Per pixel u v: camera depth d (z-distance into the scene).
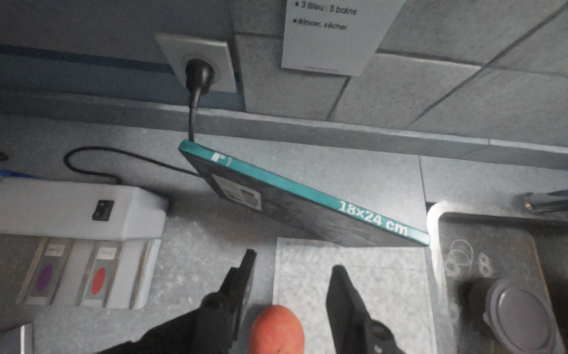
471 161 0.464
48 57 0.275
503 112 0.308
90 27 0.228
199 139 0.423
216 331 0.072
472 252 0.594
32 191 0.264
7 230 0.249
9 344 0.290
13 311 0.313
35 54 0.271
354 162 0.438
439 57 0.225
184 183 0.393
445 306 0.367
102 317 0.320
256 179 0.193
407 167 0.445
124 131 0.414
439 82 0.260
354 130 0.370
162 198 0.343
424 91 0.277
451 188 0.439
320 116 0.352
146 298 0.322
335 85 0.278
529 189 0.455
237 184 0.235
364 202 0.413
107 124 0.415
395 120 0.347
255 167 0.197
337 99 0.307
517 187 0.454
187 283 0.344
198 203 0.384
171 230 0.366
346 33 0.204
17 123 0.400
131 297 0.303
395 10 0.180
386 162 0.444
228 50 0.237
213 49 0.234
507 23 0.186
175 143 0.415
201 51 0.238
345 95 0.295
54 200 0.263
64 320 0.315
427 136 0.378
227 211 0.385
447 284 0.562
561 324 0.546
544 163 0.449
